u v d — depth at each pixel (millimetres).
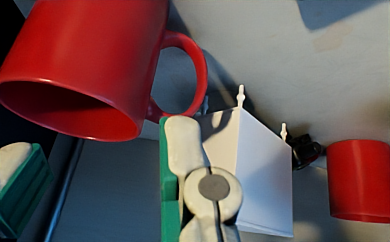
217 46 220
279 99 284
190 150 73
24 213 84
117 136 181
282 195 283
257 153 257
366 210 309
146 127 424
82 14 130
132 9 145
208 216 58
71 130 184
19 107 159
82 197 442
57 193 422
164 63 254
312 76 238
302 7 173
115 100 127
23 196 82
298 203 468
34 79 114
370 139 342
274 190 271
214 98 303
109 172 463
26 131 355
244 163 235
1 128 306
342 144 356
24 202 83
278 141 300
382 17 171
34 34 126
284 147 310
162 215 59
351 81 237
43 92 175
